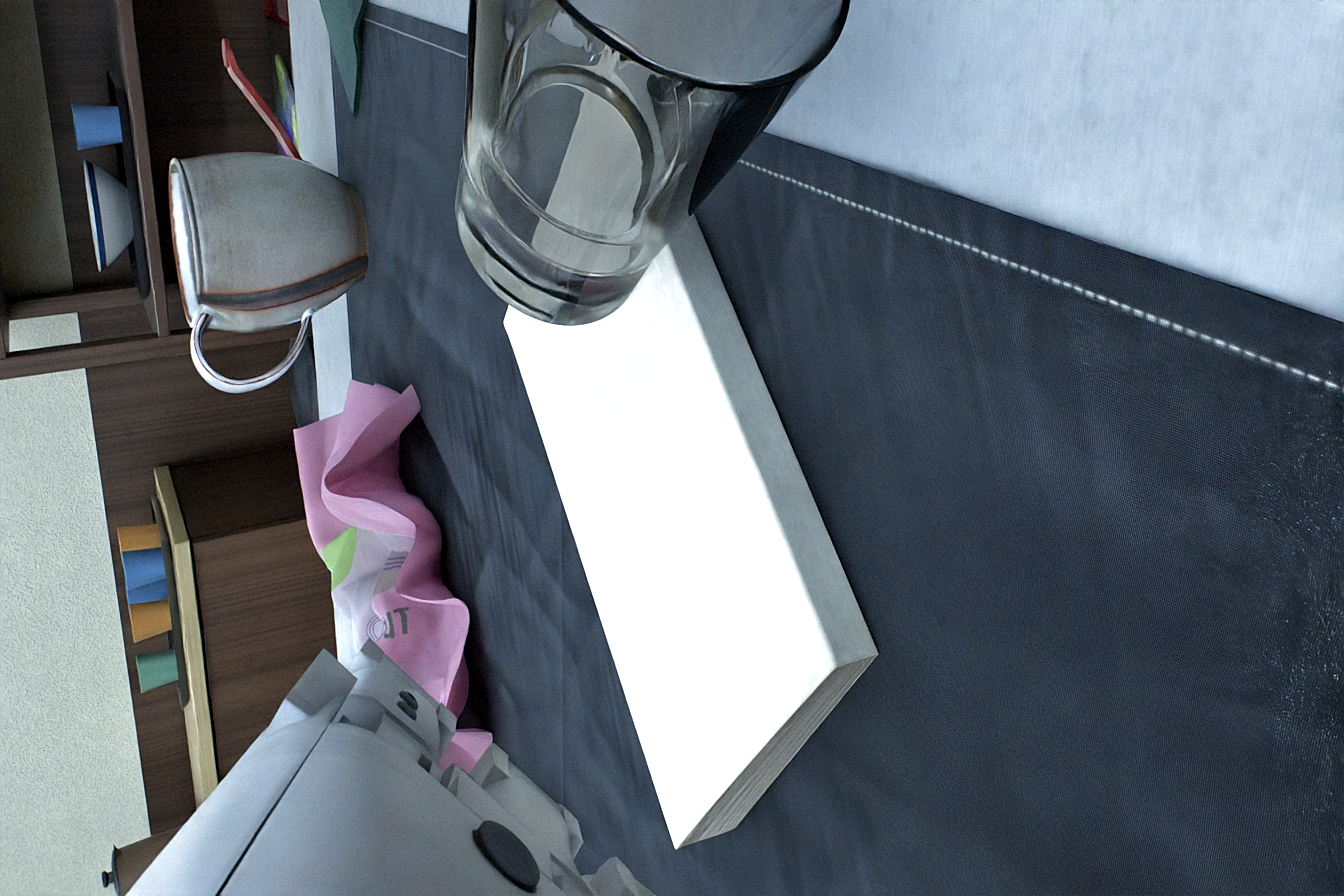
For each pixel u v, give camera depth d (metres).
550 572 0.487
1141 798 0.217
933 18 0.241
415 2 0.557
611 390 0.360
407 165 0.600
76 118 2.216
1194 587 0.200
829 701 0.299
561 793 0.511
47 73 2.429
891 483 0.272
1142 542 0.209
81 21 2.434
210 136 2.624
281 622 2.626
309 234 0.662
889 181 0.259
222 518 2.571
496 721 0.586
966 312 0.242
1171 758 0.209
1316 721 0.183
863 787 0.299
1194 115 0.190
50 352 2.217
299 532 2.587
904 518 0.269
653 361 0.337
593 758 0.470
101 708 2.865
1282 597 0.185
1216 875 0.204
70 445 2.658
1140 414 0.206
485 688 0.596
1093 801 0.228
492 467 0.539
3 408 2.566
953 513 0.254
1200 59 0.188
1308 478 0.179
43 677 2.773
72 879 2.951
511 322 0.425
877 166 0.264
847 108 0.271
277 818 0.067
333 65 0.718
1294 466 0.181
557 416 0.398
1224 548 0.194
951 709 0.263
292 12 0.813
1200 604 0.199
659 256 0.330
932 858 0.277
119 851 2.760
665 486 0.337
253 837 0.069
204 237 0.631
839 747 0.307
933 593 0.263
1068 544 0.225
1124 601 0.214
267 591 2.588
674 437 0.330
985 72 0.230
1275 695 0.189
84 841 2.939
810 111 0.284
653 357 0.337
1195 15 0.187
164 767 2.992
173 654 2.643
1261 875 0.196
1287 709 0.187
